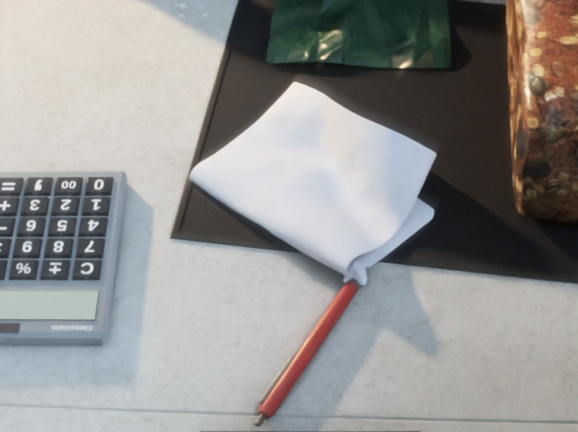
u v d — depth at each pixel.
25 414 0.862
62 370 0.883
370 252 0.934
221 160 0.982
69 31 1.099
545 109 0.872
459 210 0.958
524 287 0.914
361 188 0.961
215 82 1.051
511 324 0.895
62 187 0.967
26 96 1.051
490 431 0.842
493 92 1.034
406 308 0.906
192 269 0.934
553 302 0.905
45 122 1.032
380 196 0.952
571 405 0.852
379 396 0.862
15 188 0.968
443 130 1.009
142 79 1.059
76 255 0.926
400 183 0.947
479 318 0.899
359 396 0.863
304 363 0.871
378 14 1.092
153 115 1.032
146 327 0.904
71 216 0.952
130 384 0.875
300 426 0.850
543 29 0.911
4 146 1.017
